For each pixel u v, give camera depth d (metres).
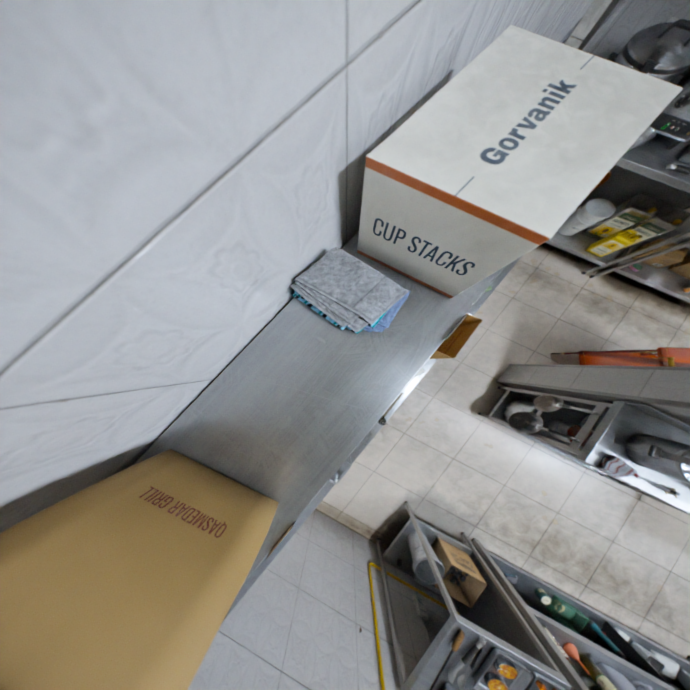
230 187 0.137
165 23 0.077
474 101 0.186
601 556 1.646
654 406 0.945
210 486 0.255
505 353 1.903
